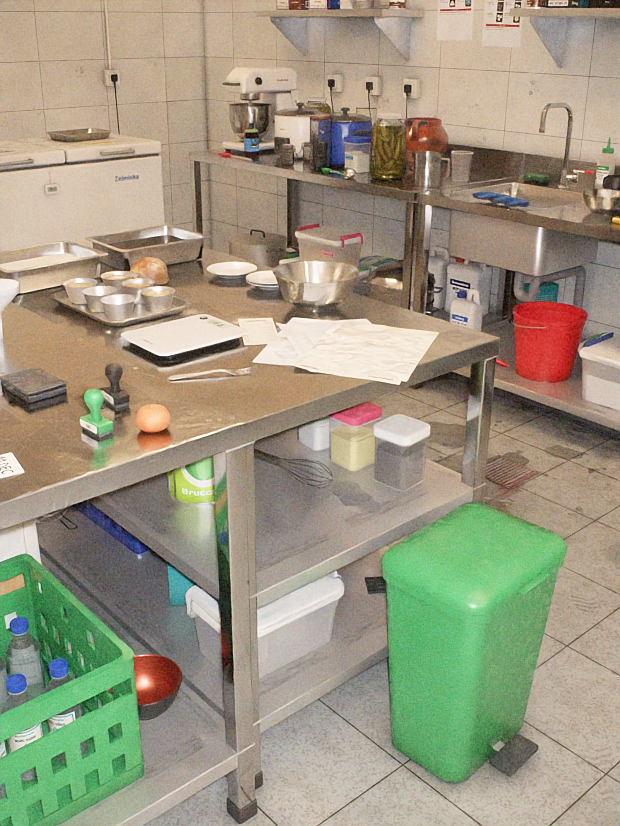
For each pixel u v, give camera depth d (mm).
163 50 5237
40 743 1418
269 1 4875
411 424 1986
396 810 1757
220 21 5234
